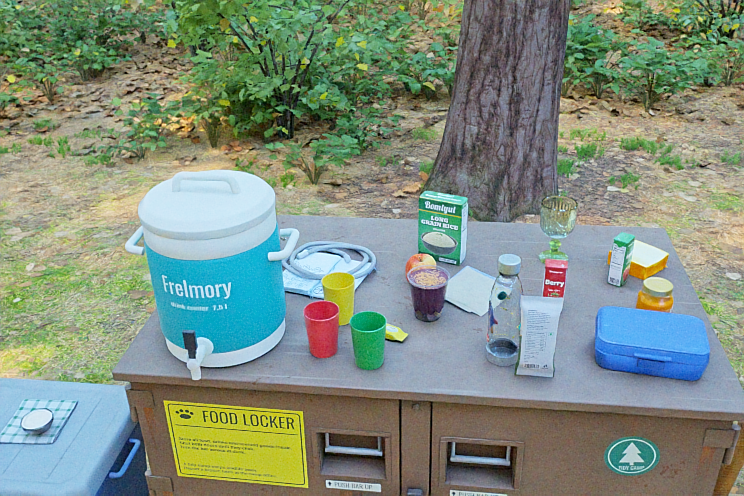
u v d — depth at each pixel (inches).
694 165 176.74
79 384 81.61
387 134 203.25
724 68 235.25
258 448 62.23
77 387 81.16
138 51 292.73
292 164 172.16
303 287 67.89
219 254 53.84
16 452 72.89
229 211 53.73
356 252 75.08
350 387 56.45
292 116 199.06
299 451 61.76
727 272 134.18
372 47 183.31
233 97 196.51
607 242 75.44
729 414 52.95
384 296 67.61
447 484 61.27
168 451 63.87
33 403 78.62
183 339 54.46
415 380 56.90
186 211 53.74
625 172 175.52
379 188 171.37
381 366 58.55
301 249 74.41
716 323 120.27
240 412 60.48
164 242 53.80
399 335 61.43
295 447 61.60
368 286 69.23
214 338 57.13
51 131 213.56
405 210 160.68
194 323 56.57
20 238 153.97
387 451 60.33
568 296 66.74
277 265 58.67
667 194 164.05
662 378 56.28
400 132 202.62
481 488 60.97
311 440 60.99
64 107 229.03
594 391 55.17
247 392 59.33
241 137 203.78
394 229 79.33
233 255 54.40
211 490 65.59
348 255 72.36
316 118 213.72
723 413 52.98
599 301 65.87
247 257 55.01
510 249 74.72
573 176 174.28
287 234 59.58
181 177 56.09
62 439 74.39
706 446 55.73
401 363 58.81
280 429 60.82
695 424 55.00
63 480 69.51
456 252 71.36
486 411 57.03
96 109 228.15
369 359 57.51
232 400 59.97
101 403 79.10
